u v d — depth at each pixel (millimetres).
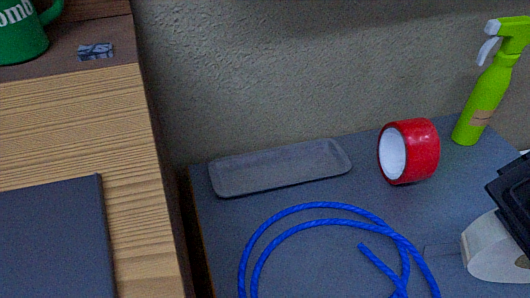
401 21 594
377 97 702
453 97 753
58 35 430
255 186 618
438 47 650
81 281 305
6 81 366
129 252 317
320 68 622
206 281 1066
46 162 340
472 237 368
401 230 572
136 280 310
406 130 561
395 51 634
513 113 840
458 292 501
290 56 591
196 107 619
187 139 665
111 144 350
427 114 772
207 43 542
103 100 366
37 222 319
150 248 319
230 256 552
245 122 669
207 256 554
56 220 321
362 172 659
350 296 503
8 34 362
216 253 557
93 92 368
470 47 668
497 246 342
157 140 468
